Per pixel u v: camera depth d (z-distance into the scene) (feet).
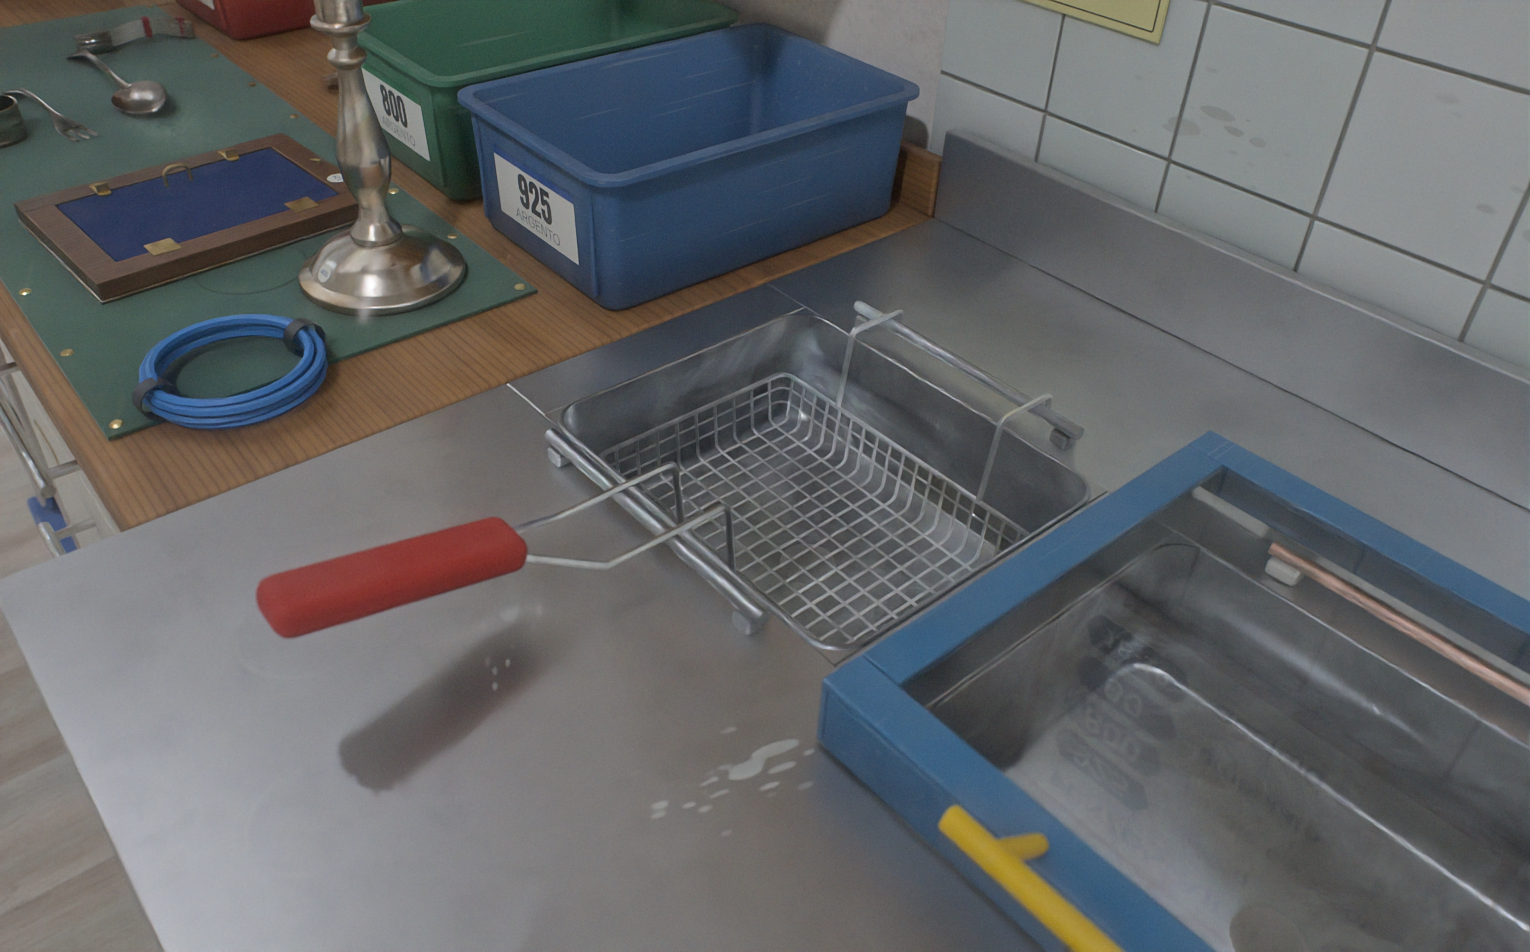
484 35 3.380
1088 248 2.667
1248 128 2.340
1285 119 2.277
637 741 1.649
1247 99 2.320
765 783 1.601
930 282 2.733
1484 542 2.060
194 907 1.426
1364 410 2.303
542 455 2.161
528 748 1.633
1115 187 2.628
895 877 1.494
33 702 5.175
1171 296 2.545
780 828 1.545
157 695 1.683
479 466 2.128
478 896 1.451
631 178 2.357
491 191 2.777
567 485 2.094
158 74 3.580
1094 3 2.492
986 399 2.358
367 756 1.612
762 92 3.228
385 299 2.497
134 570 1.884
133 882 1.450
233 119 3.325
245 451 2.139
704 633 1.819
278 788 1.566
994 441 2.211
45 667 1.717
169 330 2.435
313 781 1.577
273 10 3.874
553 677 1.737
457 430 2.212
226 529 1.969
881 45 3.044
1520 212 2.033
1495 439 2.133
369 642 1.779
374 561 1.633
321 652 1.760
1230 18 2.288
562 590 1.883
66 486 3.512
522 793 1.574
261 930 1.406
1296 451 2.255
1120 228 2.582
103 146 3.148
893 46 3.014
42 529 3.161
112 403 2.225
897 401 2.484
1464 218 2.096
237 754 1.607
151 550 1.922
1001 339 2.543
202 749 1.612
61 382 2.290
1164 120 2.475
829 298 2.658
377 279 2.499
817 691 1.734
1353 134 2.190
